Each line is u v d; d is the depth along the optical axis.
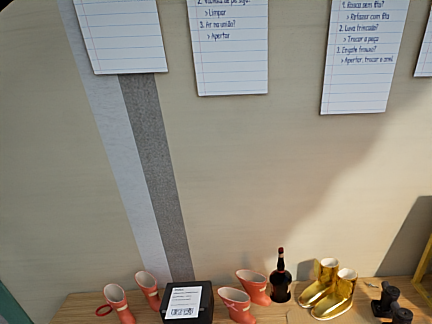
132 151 0.621
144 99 0.561
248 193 0.700
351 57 0.533
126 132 0.596
